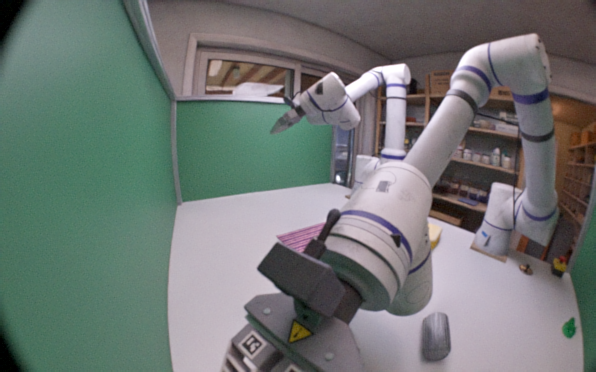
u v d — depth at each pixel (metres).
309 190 1.525
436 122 0.348
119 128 0.234
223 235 0.780
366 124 2.122
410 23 1.146
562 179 1.647
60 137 0.074
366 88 0.964
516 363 0.146
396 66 0.920
